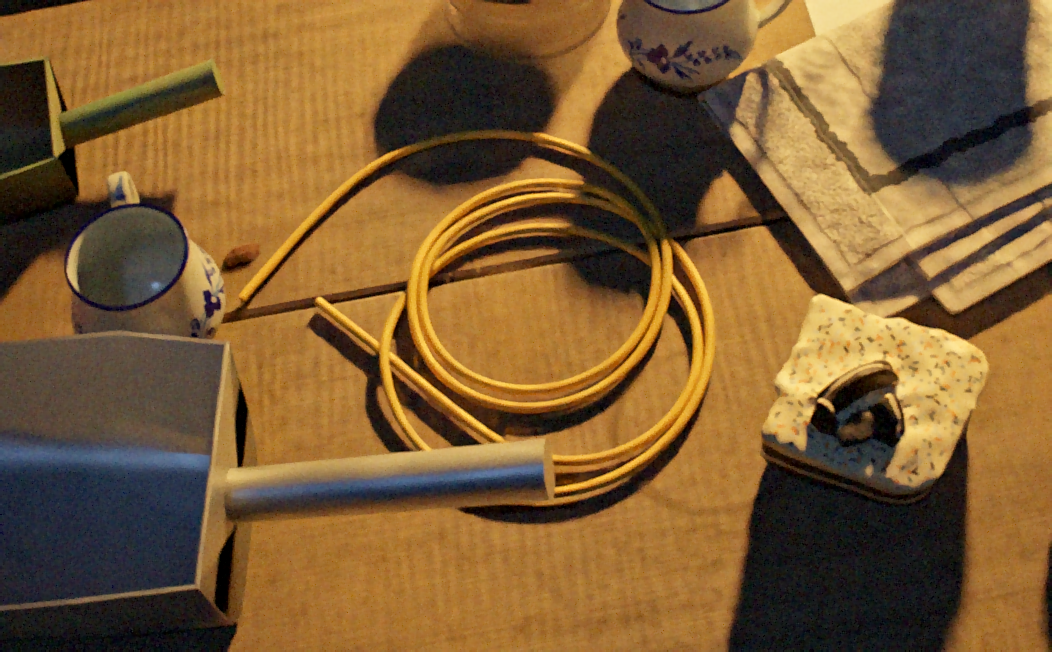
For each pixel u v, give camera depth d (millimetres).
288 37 884
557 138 822
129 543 703
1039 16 828
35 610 621
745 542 688
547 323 762
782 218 792
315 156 832
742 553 685
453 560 692
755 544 687
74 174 823
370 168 818
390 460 657
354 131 840
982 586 667
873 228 764
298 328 769
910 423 668
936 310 751
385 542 699
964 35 829
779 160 797
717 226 790
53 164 788
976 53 823
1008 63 818
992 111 800
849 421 666
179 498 715
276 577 692
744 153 804
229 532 667
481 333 761
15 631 648
